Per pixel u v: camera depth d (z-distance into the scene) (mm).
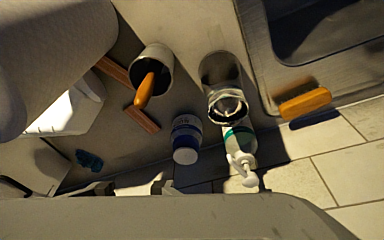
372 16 380
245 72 380
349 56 356
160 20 325
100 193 134
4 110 156
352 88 394
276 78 384
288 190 345
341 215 288
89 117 365
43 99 174
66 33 199
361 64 365
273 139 440
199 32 336
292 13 533
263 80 387
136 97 245
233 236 67
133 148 516
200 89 404
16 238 68
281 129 452
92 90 336
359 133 369
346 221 280
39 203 93
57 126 320
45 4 188
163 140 496
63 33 195
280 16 543
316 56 366
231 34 337
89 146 513
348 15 416
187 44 349
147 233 69
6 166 400
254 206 86
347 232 60
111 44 322
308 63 365
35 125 324
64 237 68
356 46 345
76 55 214
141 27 332
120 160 546
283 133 441
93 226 74
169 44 349
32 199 99
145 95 251
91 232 71
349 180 317
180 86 401
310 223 68
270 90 401
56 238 68
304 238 62
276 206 85
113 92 412
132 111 429
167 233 69
